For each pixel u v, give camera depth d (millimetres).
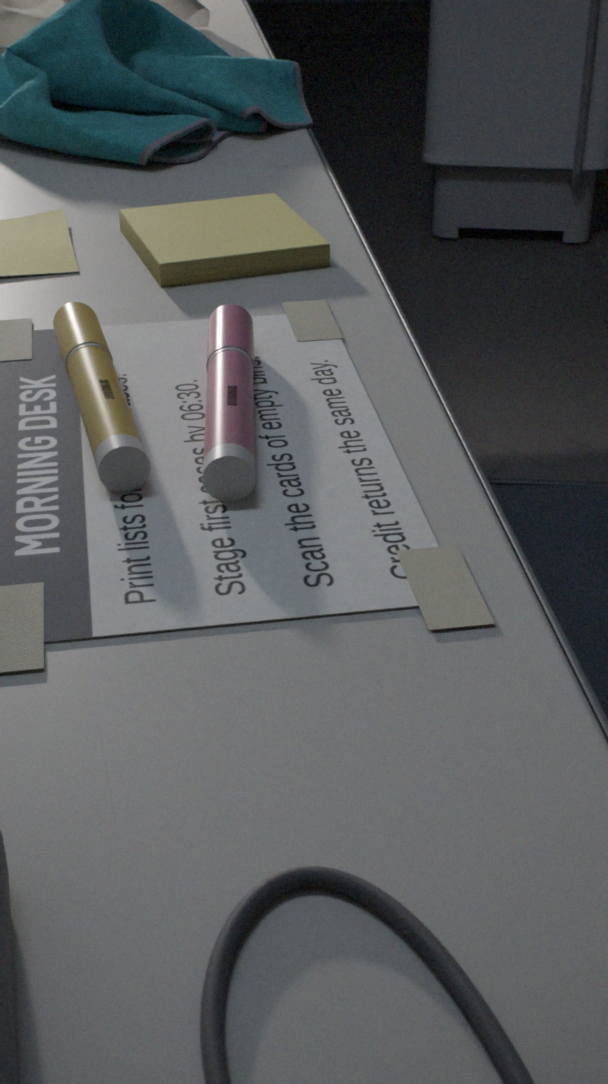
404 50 4463
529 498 1029
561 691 338
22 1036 250
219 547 394
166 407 472
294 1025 253
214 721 328
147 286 572
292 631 360
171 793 306
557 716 330
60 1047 248
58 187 689
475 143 2742
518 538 966
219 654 351
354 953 267
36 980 261
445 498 420
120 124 731
